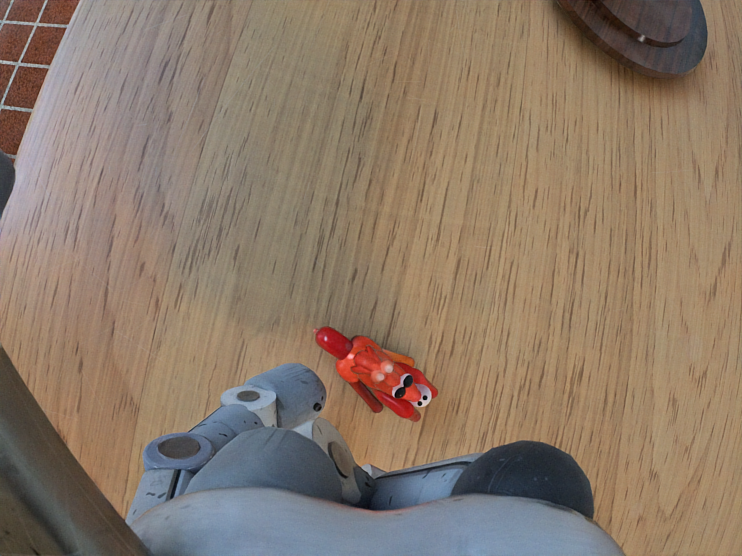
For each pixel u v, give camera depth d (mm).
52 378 202
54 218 208
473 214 223
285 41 225
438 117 227
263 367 210
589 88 236
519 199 226
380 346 214
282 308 213
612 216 229
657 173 235
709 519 219
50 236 208
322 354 212
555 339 221
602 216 229
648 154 235
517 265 223
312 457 75
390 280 217
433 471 77
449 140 226
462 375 216
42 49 972
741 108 247
